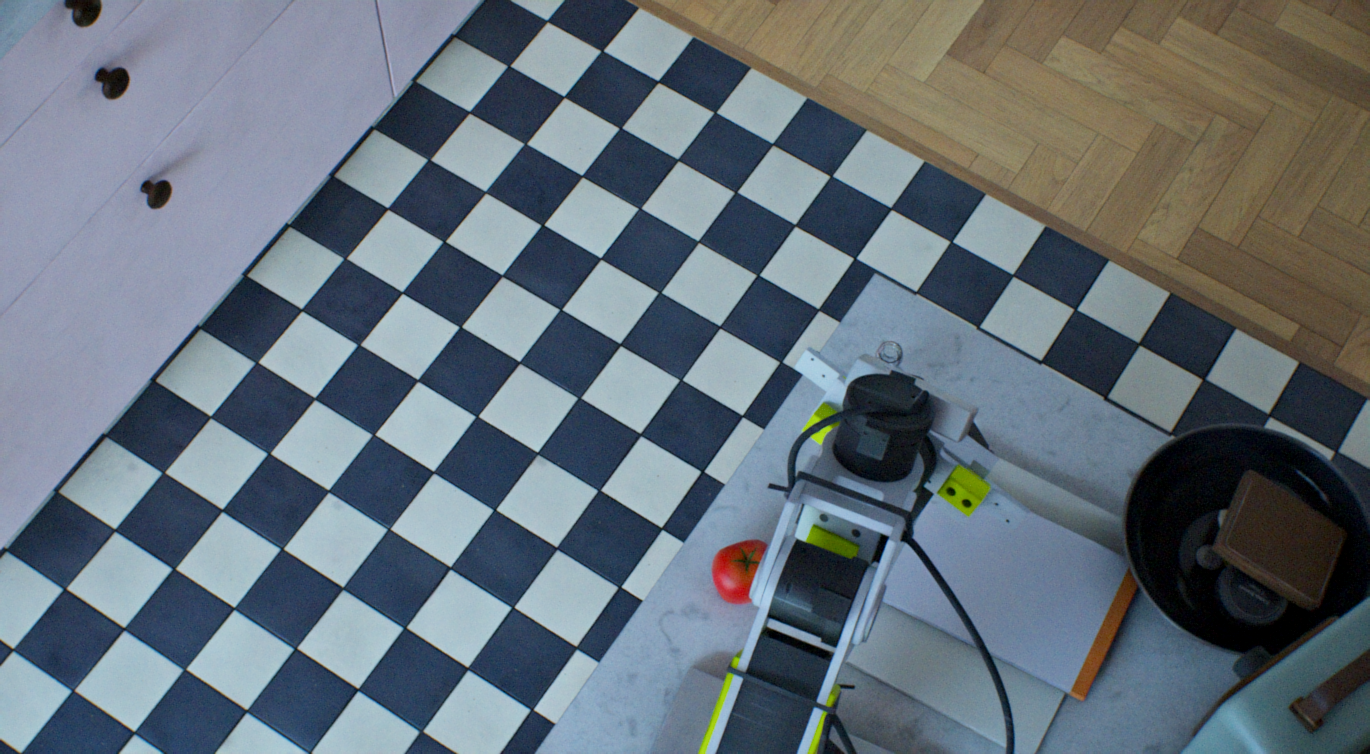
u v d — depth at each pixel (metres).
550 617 2.855
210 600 2.859
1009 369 2.026
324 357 3.034
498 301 3.081
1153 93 3.270
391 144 3.205
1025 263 3.125
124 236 2.675
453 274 3.101
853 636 1.337
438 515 2.922
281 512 2.920
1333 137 3.238
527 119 3.231
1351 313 3.094
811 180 3.187
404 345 3.045
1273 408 3.021
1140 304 3.096
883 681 1.873
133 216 2.669
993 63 3.293
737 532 1.943
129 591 2.863
